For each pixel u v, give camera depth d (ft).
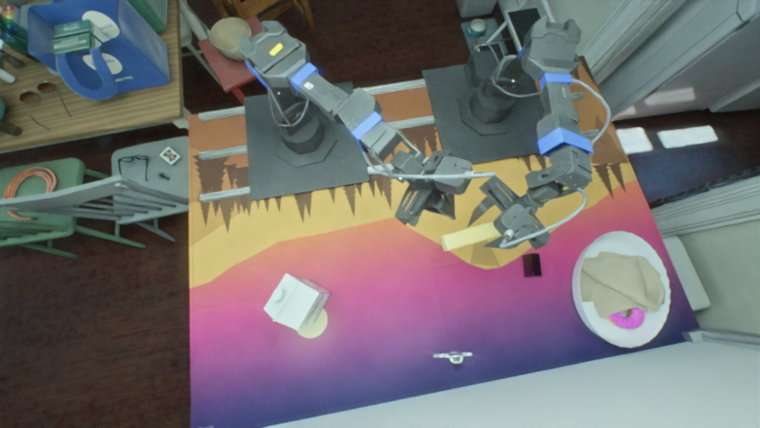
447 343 2.866
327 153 3.266
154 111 4.084
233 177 3.311
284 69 1.839
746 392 1.810
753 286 3.657
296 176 3.222
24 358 5.515
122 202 3.975
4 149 3.995
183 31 5.656
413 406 2.531
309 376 2.790
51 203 3.386
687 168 6.521
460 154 3.292
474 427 1.993
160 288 5.846
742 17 4.169
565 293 2.988
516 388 2.509
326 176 3.222
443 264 3.063
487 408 2.238
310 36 7.444
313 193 3.263
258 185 3.195
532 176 1.691
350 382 2.777
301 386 2.768
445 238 1.987
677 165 6.539
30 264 5.965
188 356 5.526
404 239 3.130
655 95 5.785
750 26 4.285
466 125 3.386
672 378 2.170
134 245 5.833
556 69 1.927
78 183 4.880
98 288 5.845
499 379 2.785
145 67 3.898
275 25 1.934
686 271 4.134
